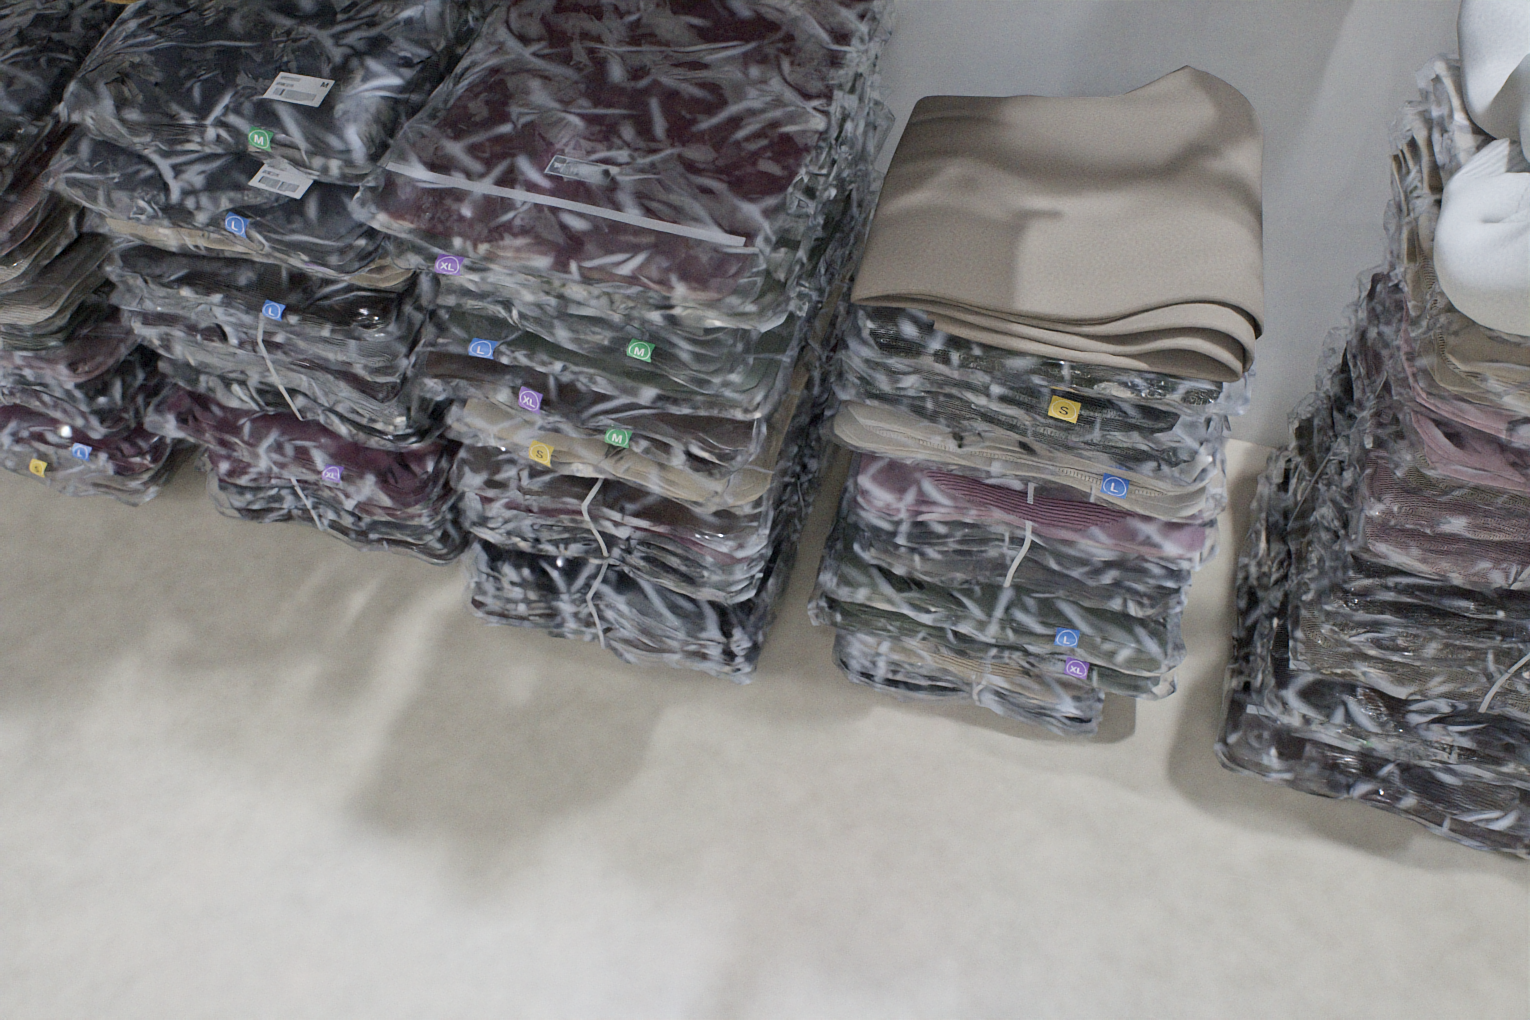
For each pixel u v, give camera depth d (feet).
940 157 2.874
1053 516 3.066
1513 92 2.461
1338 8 3.227
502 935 3.221
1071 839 3.399
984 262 2.657
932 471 3.125
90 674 3.772
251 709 3.687
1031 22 3.526
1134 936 3.214
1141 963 3.166
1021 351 2.610
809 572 4.037
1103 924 3.236
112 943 3.205
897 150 3.005
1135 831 3.415
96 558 4.083
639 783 3.519
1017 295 2.621
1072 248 2.673
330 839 3.404
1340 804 3.467
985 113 2.993
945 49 3.674
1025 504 3.080
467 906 3.274
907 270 2.654
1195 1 3.333
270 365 3.540
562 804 3.475
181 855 3.372
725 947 3.198
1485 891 3.291
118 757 3.577
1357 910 3.258
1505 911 3.253
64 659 3.810
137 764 3.562
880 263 2.710
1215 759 3.566
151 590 3.992
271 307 3.308
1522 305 2.120
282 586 4.002
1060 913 3.257
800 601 3.957
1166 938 3.210
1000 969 3.157
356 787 3.512
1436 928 3.223
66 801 3.482
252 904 3.277
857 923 3.241
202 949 3.195
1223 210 2.670
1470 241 2.168
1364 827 3.419
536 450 3.136
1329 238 3.731
